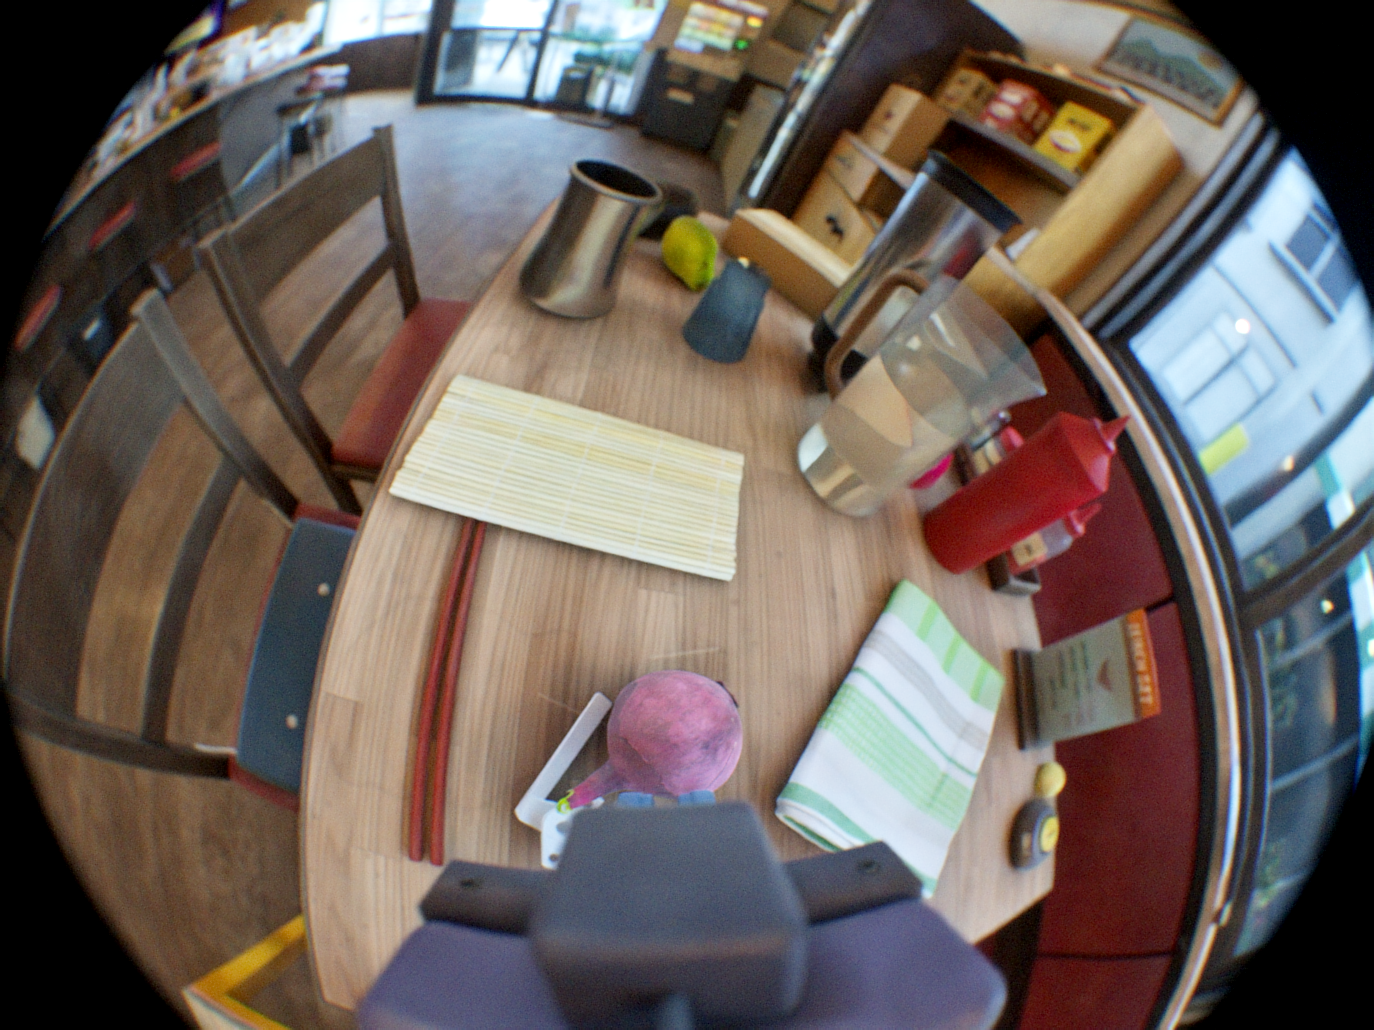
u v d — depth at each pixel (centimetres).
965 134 93.9
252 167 109.5
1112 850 36.3
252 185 119.0
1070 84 36.3
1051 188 67.3
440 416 28.2
